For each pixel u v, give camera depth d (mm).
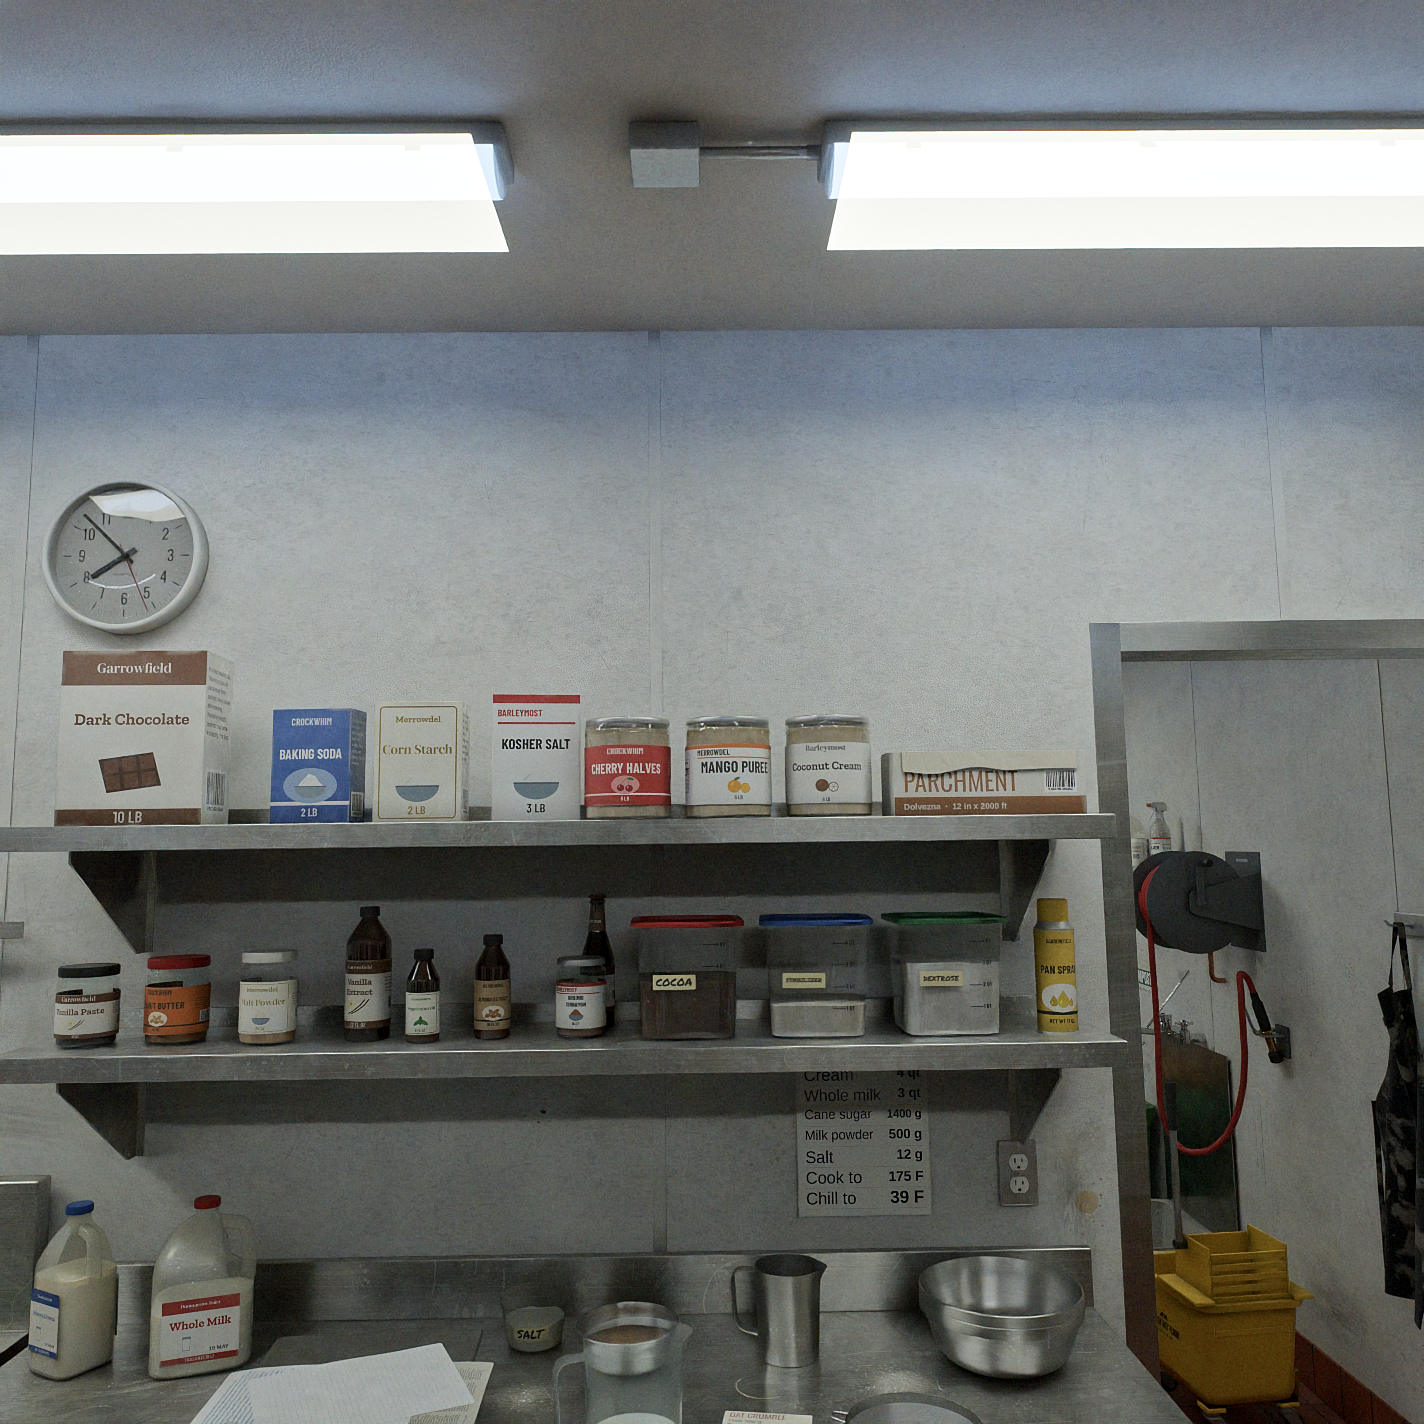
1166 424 2266
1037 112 1607
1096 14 1418
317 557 2214
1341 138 1622
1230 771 4148
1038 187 1652
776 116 1609
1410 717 3095
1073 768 1953
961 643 2209
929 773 1936
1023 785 1946
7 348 2256
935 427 2259
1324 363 2285
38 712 2172
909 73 1522
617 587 2214
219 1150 2082
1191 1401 3571
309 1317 2018
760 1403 1701
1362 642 2217
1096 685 2201
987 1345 1735
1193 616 2221
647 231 1906
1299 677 3665
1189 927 3938
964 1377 1776
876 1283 2036
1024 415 2264
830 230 1910
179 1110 2090
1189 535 2240
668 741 1994
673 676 2195
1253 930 3982
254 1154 2082
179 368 2255
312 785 1969
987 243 1958
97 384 2249
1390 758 3186
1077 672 2205
